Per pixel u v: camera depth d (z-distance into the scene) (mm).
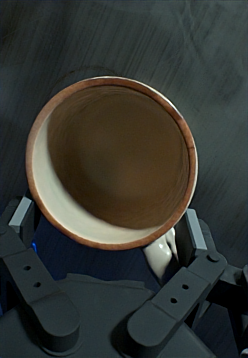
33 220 174
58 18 217
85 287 125
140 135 218
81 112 210
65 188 202
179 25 208
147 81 218
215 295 150
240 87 211
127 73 218
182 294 121
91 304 119
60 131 195
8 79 230
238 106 213
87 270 253
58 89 227
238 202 226
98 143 223
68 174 215
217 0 202
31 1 217
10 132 238
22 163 242
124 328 111
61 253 253
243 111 213
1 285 133
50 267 257
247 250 233
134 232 179
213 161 223
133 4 209
